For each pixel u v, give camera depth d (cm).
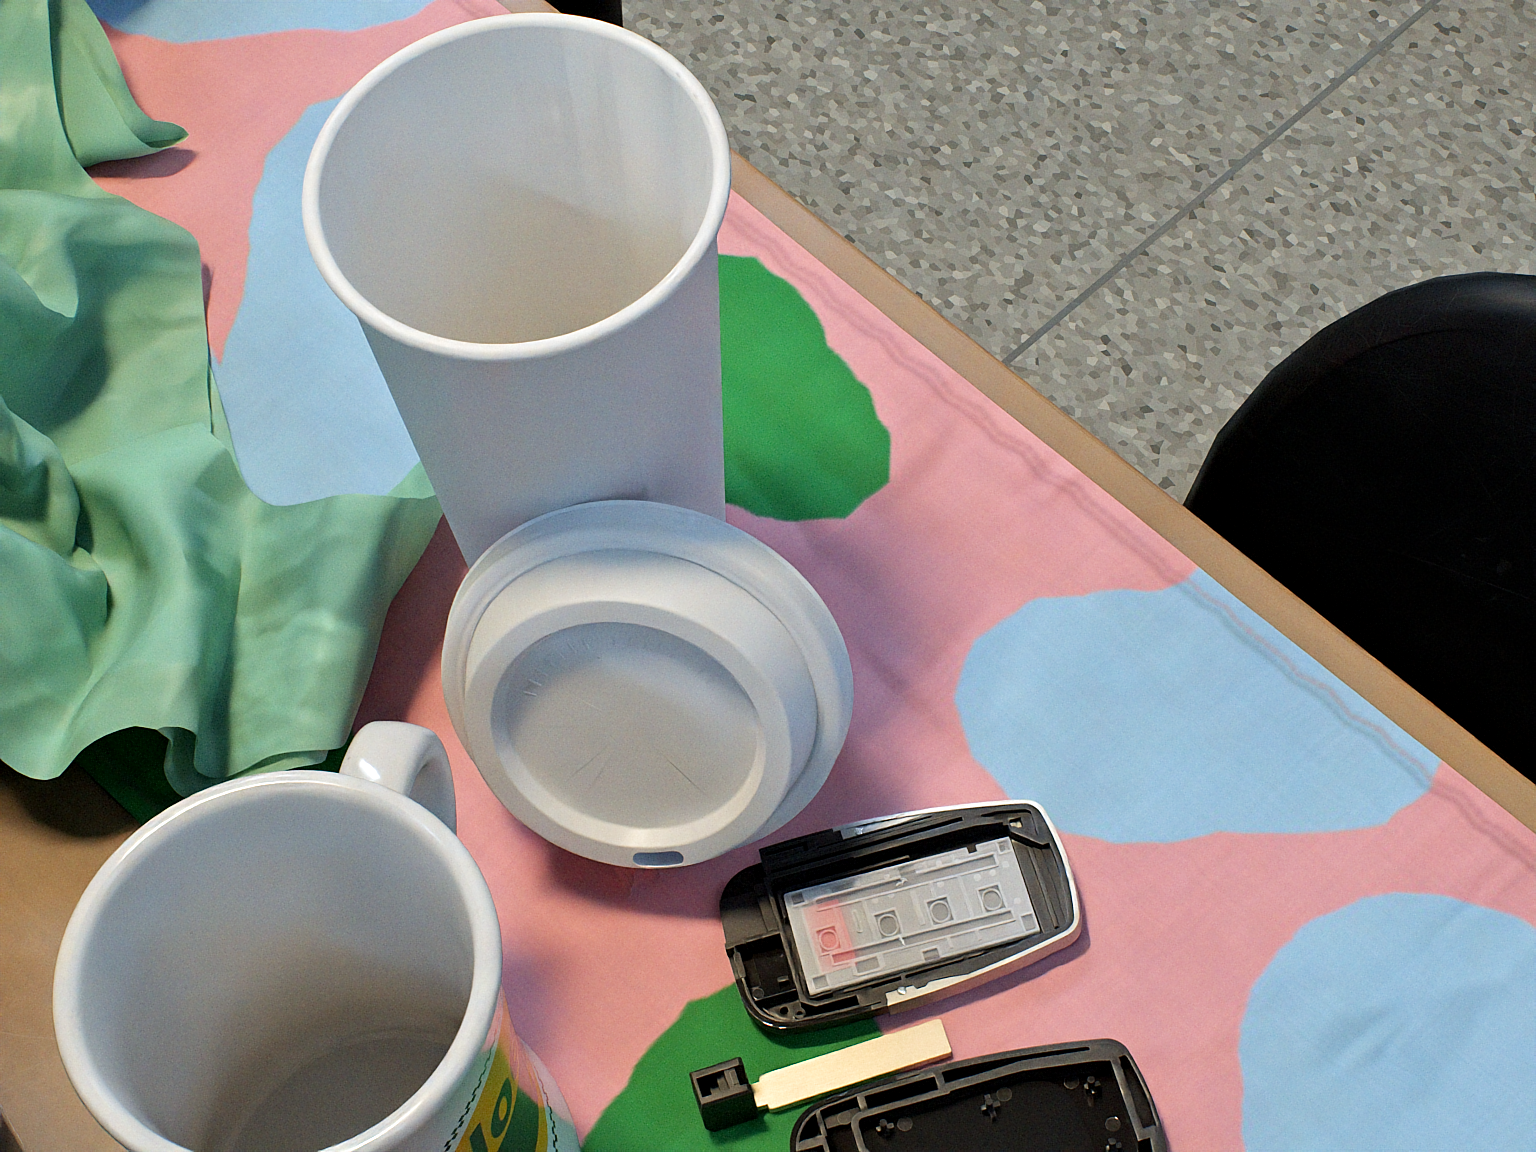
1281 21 202.1
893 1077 92.9
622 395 89.3
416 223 93.9
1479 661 105.8
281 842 86.2
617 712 93.0
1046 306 194.5
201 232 107.9
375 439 104.1
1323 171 197.2
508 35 91.1
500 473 91.5
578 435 90.0
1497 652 105.2
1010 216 197.4
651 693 92.6
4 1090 95.6
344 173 90.5
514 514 93.1
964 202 198.1
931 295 195.4
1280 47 201.3
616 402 89.4
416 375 88.9
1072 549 100.6
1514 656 105.0
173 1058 88.1
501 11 110.9
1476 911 94.7
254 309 106.5
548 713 93.4
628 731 93.3
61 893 98.2
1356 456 102.5
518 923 96.7
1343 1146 92.0
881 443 102.7
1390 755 97.0
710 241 87.4
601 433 90.2
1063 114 200.3
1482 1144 91.8
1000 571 100.5
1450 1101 92.4
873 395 103.5
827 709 93.3
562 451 90.5
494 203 95.0
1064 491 101.5
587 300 98.0
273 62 110.6
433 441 91.8
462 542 96.8
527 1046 91.9
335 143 89.8
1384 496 103.1
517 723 93.7
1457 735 97.2
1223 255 195.2
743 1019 94.8
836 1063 93.8
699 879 96.8
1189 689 98.4
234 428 104.6
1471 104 198.5
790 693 92.0
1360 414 101.3
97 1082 82.2
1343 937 94.7
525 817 94.6
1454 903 94.9
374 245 92.6
